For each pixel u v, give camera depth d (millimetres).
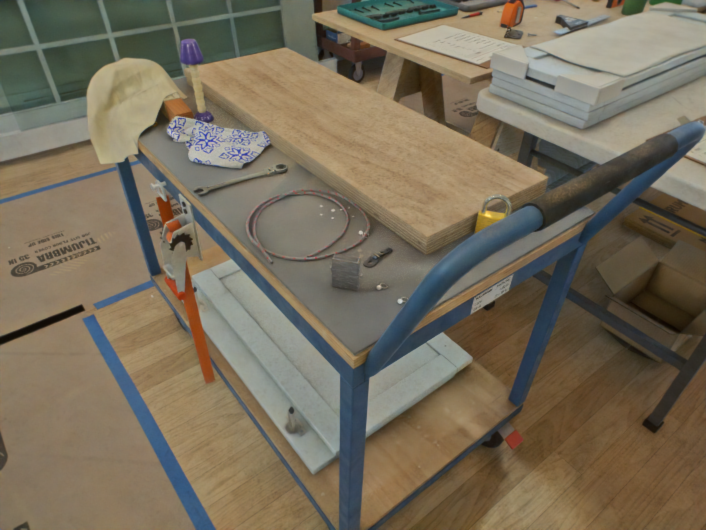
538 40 1520
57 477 1286
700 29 1398
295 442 1132
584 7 1820
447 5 1735
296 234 829
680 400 1501
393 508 1056
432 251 798
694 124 657
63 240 2012
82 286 1815
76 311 1722
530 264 828
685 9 1532
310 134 1017
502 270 779
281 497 1258
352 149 973
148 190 2300
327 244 802
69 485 1271
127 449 1346
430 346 1334
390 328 576
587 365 1593
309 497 1084
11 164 2446
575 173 1307
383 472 1103
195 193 915
